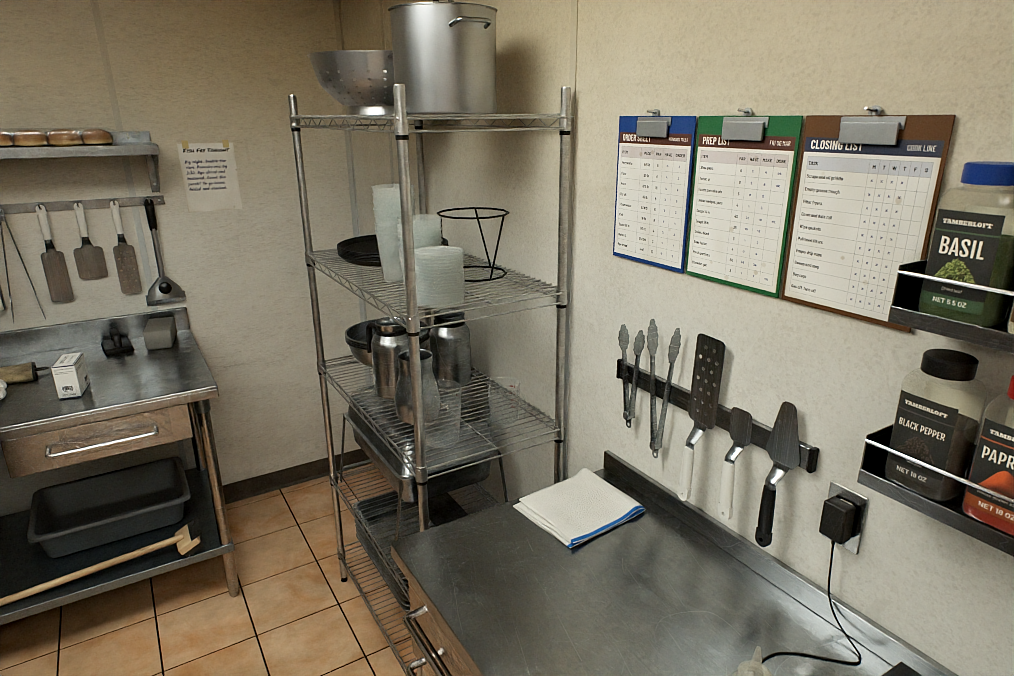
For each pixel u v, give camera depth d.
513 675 1.102
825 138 1.065
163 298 2.804
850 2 1.004
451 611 1.243
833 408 1.148
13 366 2.403
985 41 0.867
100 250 2.644
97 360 2.532
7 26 2.333
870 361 1.076
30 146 2.254
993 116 0.873
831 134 1.056
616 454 1.712
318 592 2.616
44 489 2.657
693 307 1.388
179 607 2.548
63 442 2.103
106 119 2.551
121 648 2.357
